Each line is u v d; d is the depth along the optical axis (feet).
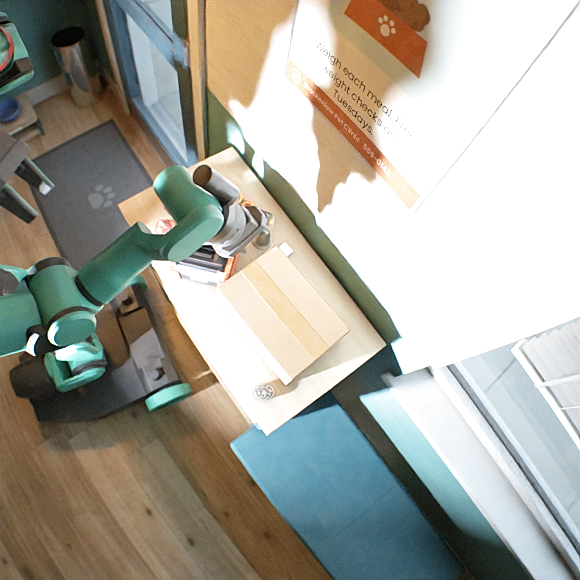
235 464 5.367
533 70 1.154
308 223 3.337
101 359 4.624
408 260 2.439
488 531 3.556
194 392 5.637
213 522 5.026
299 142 2.741
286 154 2.995
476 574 4.686
